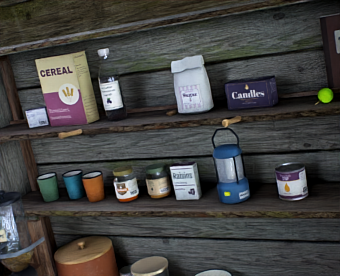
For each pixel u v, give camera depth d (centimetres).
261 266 181.7
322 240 170.1
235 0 163.6
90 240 204.0
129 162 193.4
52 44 165.9
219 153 157.5
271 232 176.6
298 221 171.4
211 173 180.2
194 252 192.1
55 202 193.2
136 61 180.7
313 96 151.2
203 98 155.7
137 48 179.2
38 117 188.3
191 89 155.8
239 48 164.0
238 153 157.5
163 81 178.4
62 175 191.6
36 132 180.6
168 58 175.3
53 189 194.4
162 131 183.9
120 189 177.1
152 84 180.6
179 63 156.7
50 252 218.7
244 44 163.0
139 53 179.4
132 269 186.8
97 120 178.9
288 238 174.5
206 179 181.7
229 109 154.1
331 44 148.5
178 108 160.3
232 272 187.4
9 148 204.4
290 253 175.7
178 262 196.4
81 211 180.8
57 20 193.4
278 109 143.3
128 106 187.1
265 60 161.5
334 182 161.4
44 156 210.2
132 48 180.0
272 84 148.1
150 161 189.4
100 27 186.5
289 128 164.2
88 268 189.5
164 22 148.3
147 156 189.4
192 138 179.6
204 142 178.1
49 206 190.0
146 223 197.8
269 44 159.7
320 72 155.5
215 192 172.3
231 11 138.7
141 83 182.3
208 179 181.3
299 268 175.8
